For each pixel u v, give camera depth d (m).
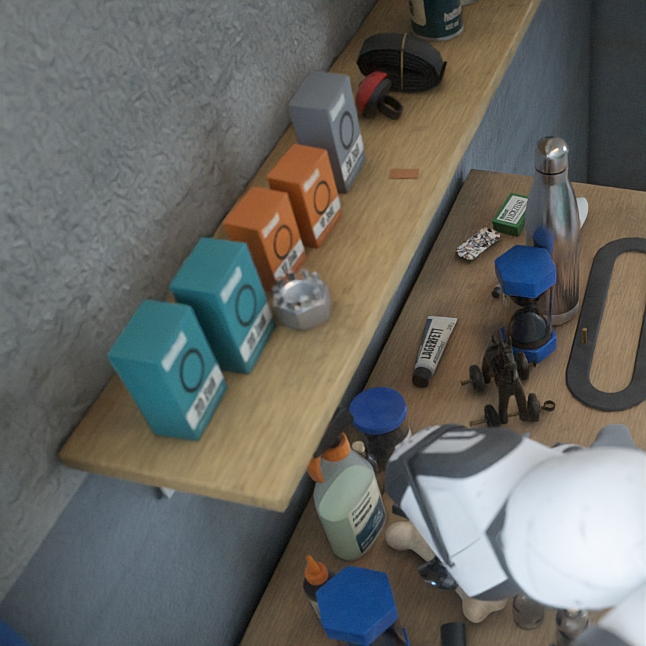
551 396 1.311
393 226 0.889
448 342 1.380
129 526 0.857
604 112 2.733
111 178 0.738
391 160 0.952
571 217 1.233
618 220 1.539
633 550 0.515
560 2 2.126
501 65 1.059
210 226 0.889
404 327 1.401
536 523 0.555
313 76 0.876
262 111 0.944
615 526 0.515
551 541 0.540
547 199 1.206
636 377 1.322
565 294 1.336
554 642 1.083
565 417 1.287
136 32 0.736
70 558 0.782
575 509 0.522
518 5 1.135
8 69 0.617
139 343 0.669
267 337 0.797
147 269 0.806
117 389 0.771
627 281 1.450
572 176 2.683
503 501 0.626
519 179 1.612
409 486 0.817
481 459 0.664
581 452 0.573
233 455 0.726
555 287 1.319
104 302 0.758
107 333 0.769
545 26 2.022
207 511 0.992
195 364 0.712
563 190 1.203
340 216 0.896
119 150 0.741
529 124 2.048
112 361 0.668
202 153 0.855
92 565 0.814
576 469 0.541
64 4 0.656
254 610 1.152
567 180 1.203
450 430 0.799
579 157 2.734
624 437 1.204
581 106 2.609
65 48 0.664
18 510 0.709
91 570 0.814
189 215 0.853
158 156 0.792
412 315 1.416
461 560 0.831
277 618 1.111
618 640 0.463
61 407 0.732
